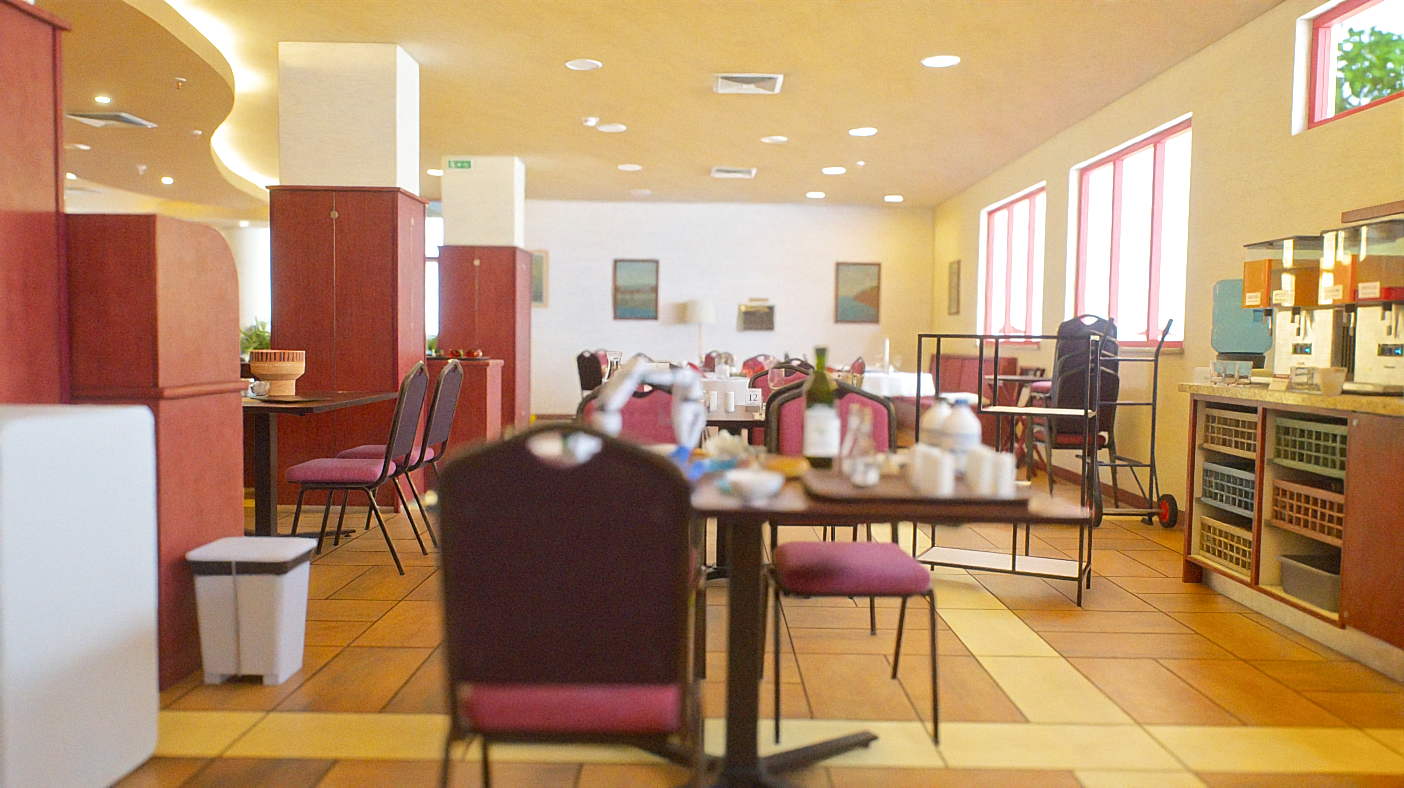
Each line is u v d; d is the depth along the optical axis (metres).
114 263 2.907
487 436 6.663
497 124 8.221
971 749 2.656
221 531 3.316
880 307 12.832
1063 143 8.160
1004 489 1.993
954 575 4.647
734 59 6.217
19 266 2.699
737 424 3.964
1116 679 3.231
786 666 3.312
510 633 1.586
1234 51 5.514
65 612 2.176
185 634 3.095
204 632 3.034
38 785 2.098
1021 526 1.872
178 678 3.077
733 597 2.319
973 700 3.021
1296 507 3.798
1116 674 3.280
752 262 12.803
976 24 5.467
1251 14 5.236
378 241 5.972
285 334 6.002
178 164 9.201
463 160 9.636
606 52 6.106
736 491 1.930
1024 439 7.756
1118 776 2.503
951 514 1.871
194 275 3.117
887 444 3.119
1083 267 7.974
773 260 12.801
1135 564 4.939
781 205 12.763
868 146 8.914
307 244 5.973
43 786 2.114
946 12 5.276
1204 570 4.524
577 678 1.609
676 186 11.408
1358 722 2.889
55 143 2.838
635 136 8.626
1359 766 2.584
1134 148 6.973
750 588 2.318
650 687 1.616
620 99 7.300
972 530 5.775
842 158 9.516
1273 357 5.090
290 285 5.987
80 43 5.373
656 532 1.541
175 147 8.357
